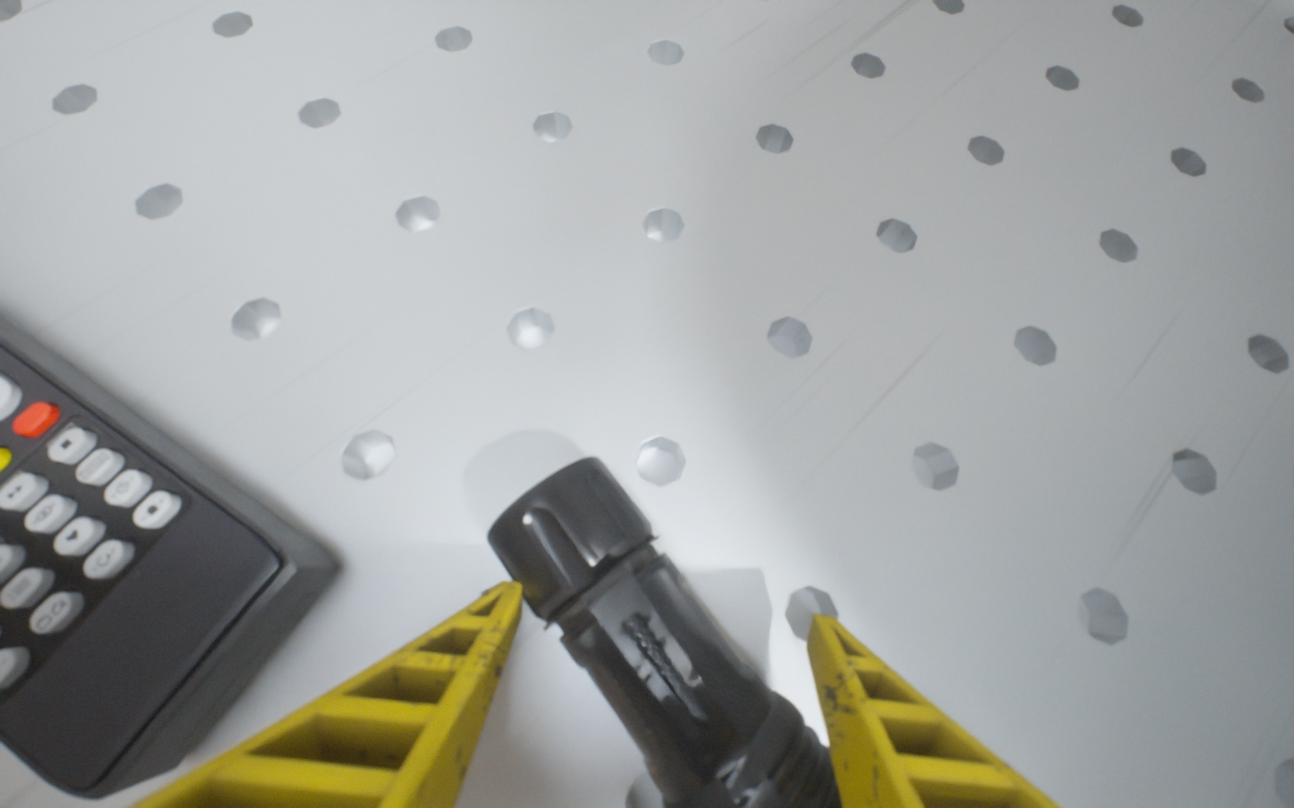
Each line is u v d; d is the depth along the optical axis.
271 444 0.129
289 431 0.131
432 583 0.121
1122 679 0.123
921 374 0.147
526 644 0.118
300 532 0.117
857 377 0.145
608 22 0.187
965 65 0.190
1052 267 0.162
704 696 0.088
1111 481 0.140
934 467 0.148
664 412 0.138
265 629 0.104
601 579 0.092
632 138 0.169
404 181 0.158
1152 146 0.183
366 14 0.180
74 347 0.134
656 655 0.093
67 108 0.165
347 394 0.135
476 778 0.109
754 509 0.131
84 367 0.133
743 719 0.092
